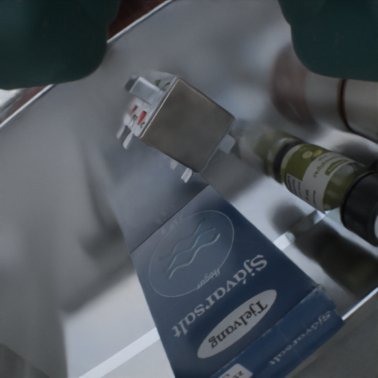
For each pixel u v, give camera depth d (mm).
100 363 304
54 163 229
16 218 234
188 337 177
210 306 183
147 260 250
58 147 227
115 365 302
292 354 166
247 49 243
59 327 276
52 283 260
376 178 203
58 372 293
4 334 262
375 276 240
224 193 279
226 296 181
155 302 213
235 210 229
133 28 214
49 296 263
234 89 251
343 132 296
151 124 211
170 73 232
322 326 165
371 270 245
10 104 196
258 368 160
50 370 289
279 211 304
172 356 175
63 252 254
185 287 205
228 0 226
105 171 243
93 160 237
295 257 296
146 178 254
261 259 185
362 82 256
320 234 300
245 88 253
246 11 232
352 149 306
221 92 249
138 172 251
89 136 231
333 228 297
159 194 262
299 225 315
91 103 223
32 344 274
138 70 225
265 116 266
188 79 238
